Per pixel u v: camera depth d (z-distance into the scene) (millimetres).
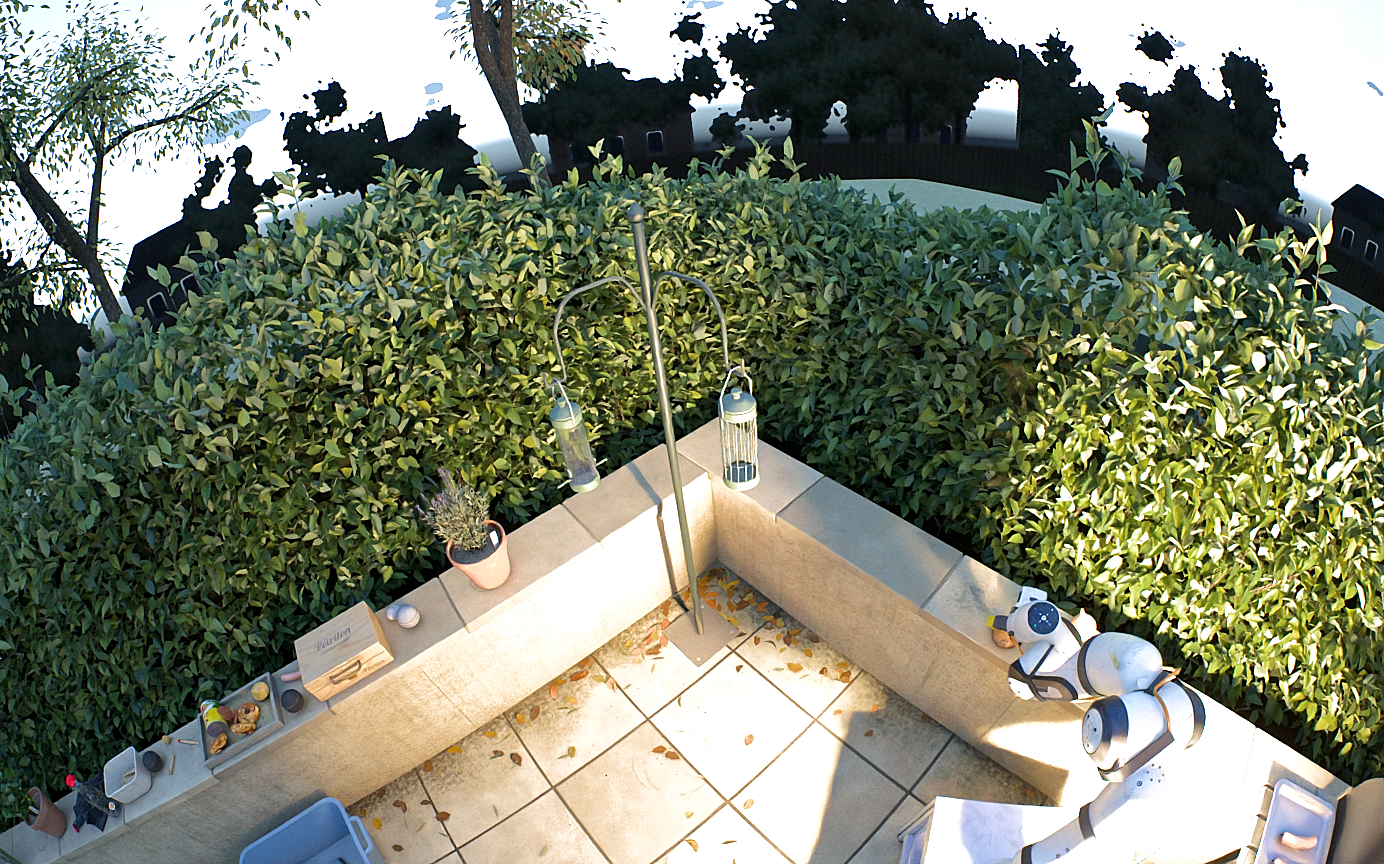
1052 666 845
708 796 1425
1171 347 1186
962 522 1641
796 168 1641
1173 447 1036
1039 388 1287
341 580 1495
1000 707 1232
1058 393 1284
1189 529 966
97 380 916
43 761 727
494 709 1684
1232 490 856
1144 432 987
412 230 1384
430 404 1693
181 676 1187
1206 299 807
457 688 1527
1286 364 646
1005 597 1273
